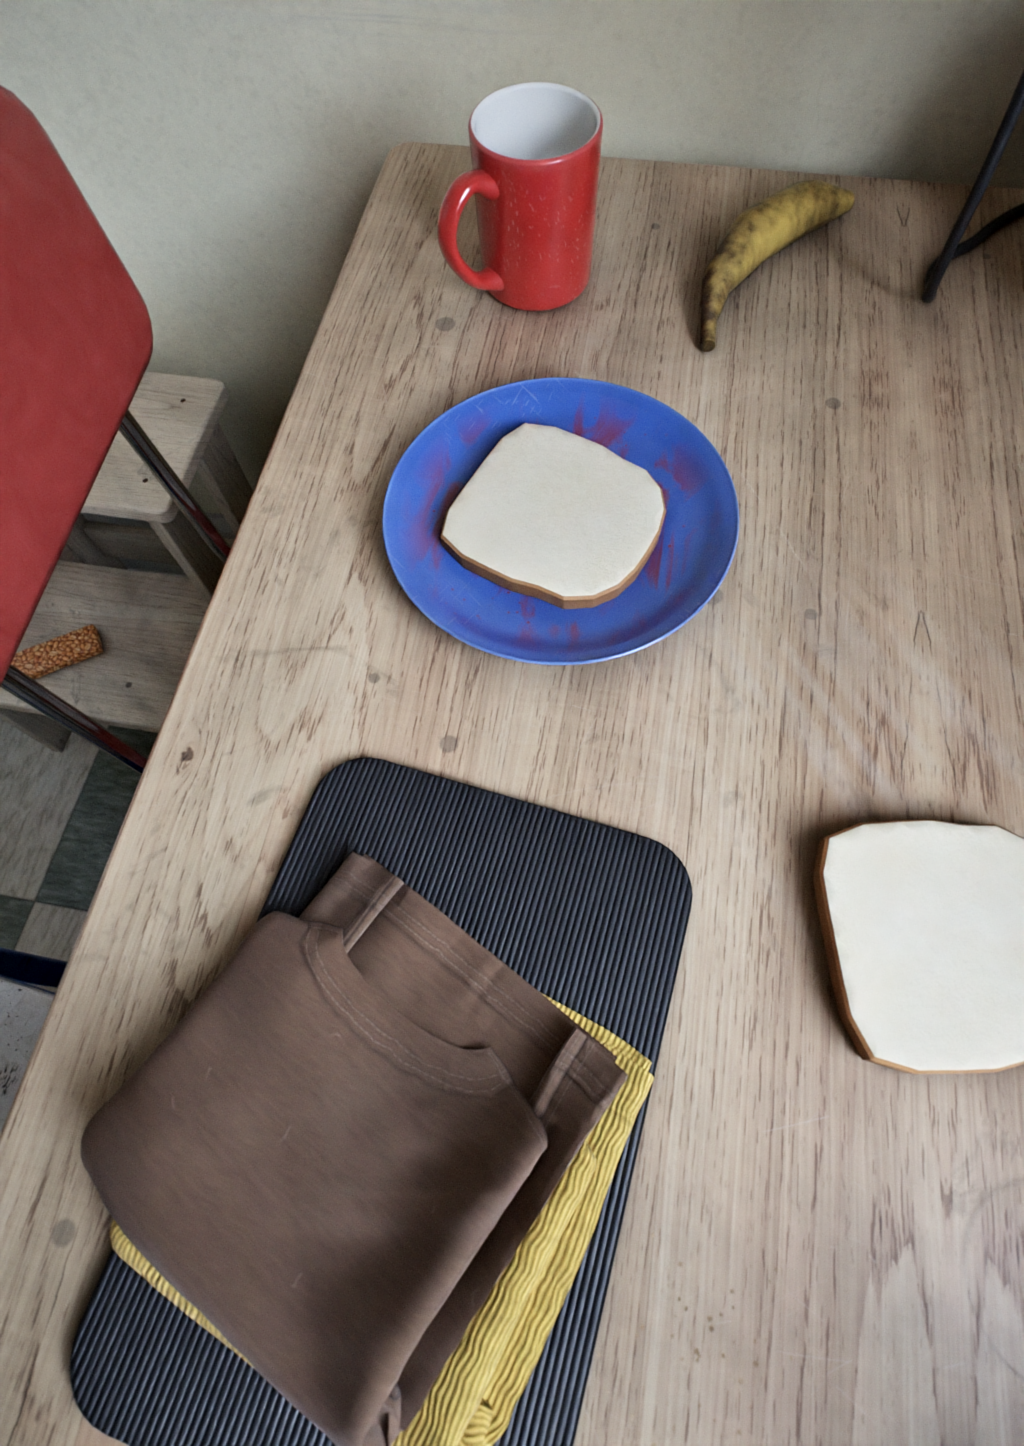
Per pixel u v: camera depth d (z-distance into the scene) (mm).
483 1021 324
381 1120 304
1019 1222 298
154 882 361
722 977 337
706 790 373
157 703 980
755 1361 282
